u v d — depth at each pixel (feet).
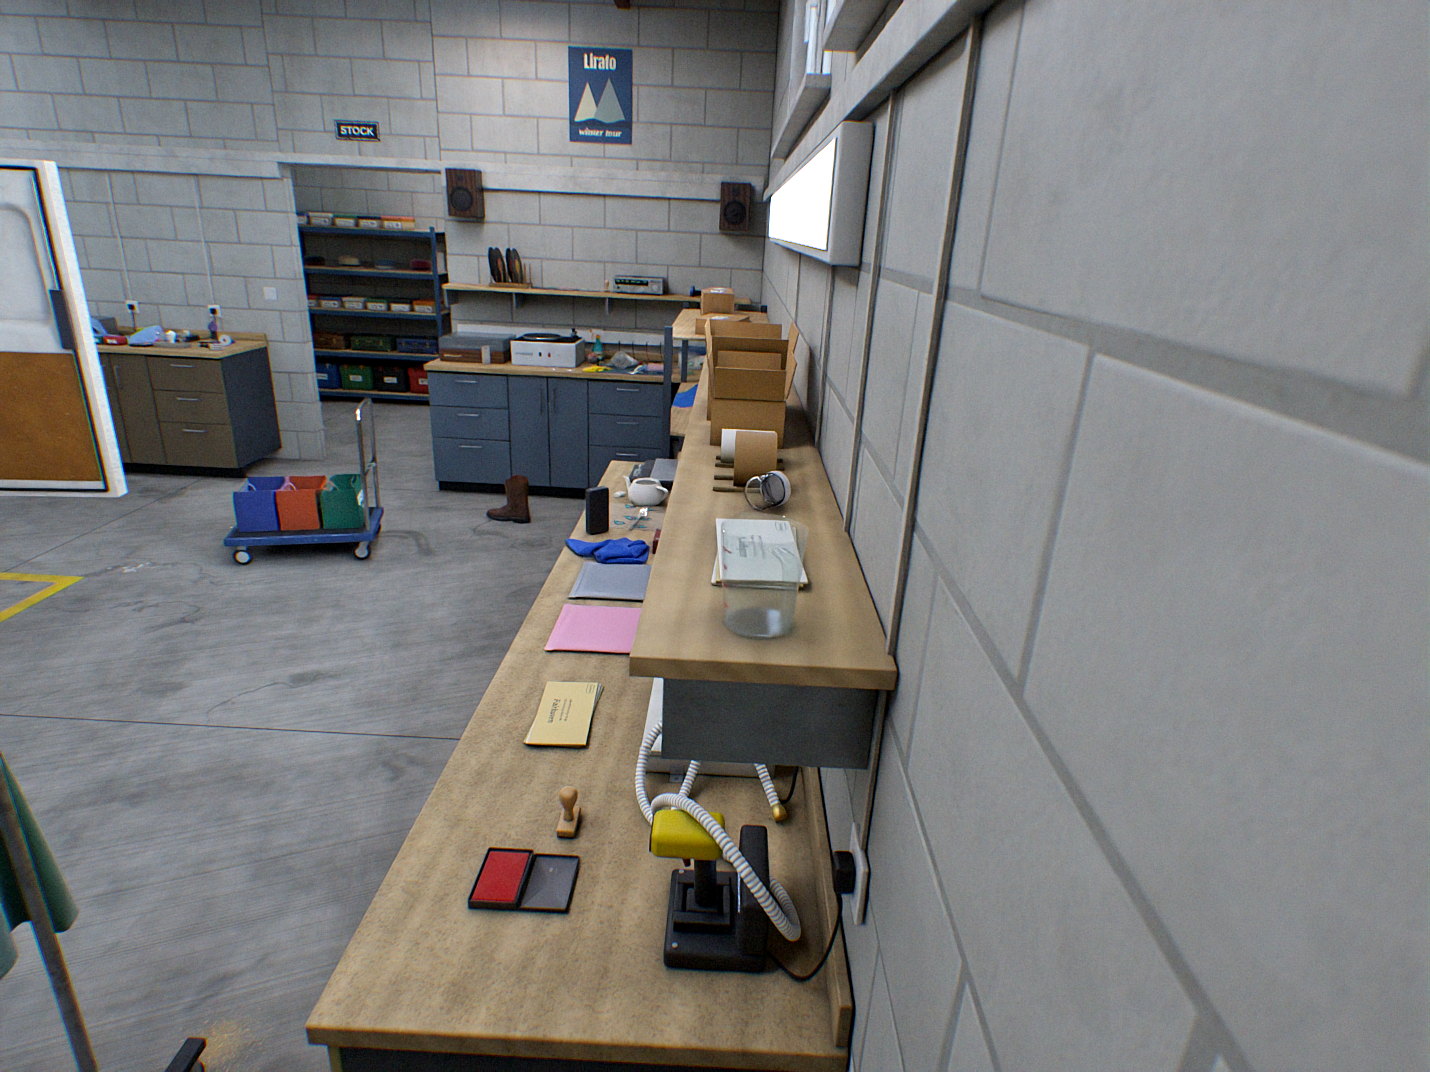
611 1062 3.387
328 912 7.497
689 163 18.208
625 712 5.529
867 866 3.103
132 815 8.553
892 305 3.259
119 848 8.111
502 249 18.940
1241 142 1.039
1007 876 1.712
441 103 17.893
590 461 18.500
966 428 2.163
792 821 4.588
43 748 9.515
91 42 17.629
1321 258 0.887
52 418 11.537
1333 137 0.879
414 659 11.806
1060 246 1.598
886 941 2.780
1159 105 1.247
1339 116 0.871
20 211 10.664
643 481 9.760
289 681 11.104
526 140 18.117
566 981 3.555
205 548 15.220
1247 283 1.012
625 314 19.392
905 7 2.783
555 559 15.520
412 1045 3.331
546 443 18.375
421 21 17.355
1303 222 0.918
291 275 19.247
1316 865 0.844
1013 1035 1.635
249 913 7.444
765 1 17.081
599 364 18.842
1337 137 0.873
